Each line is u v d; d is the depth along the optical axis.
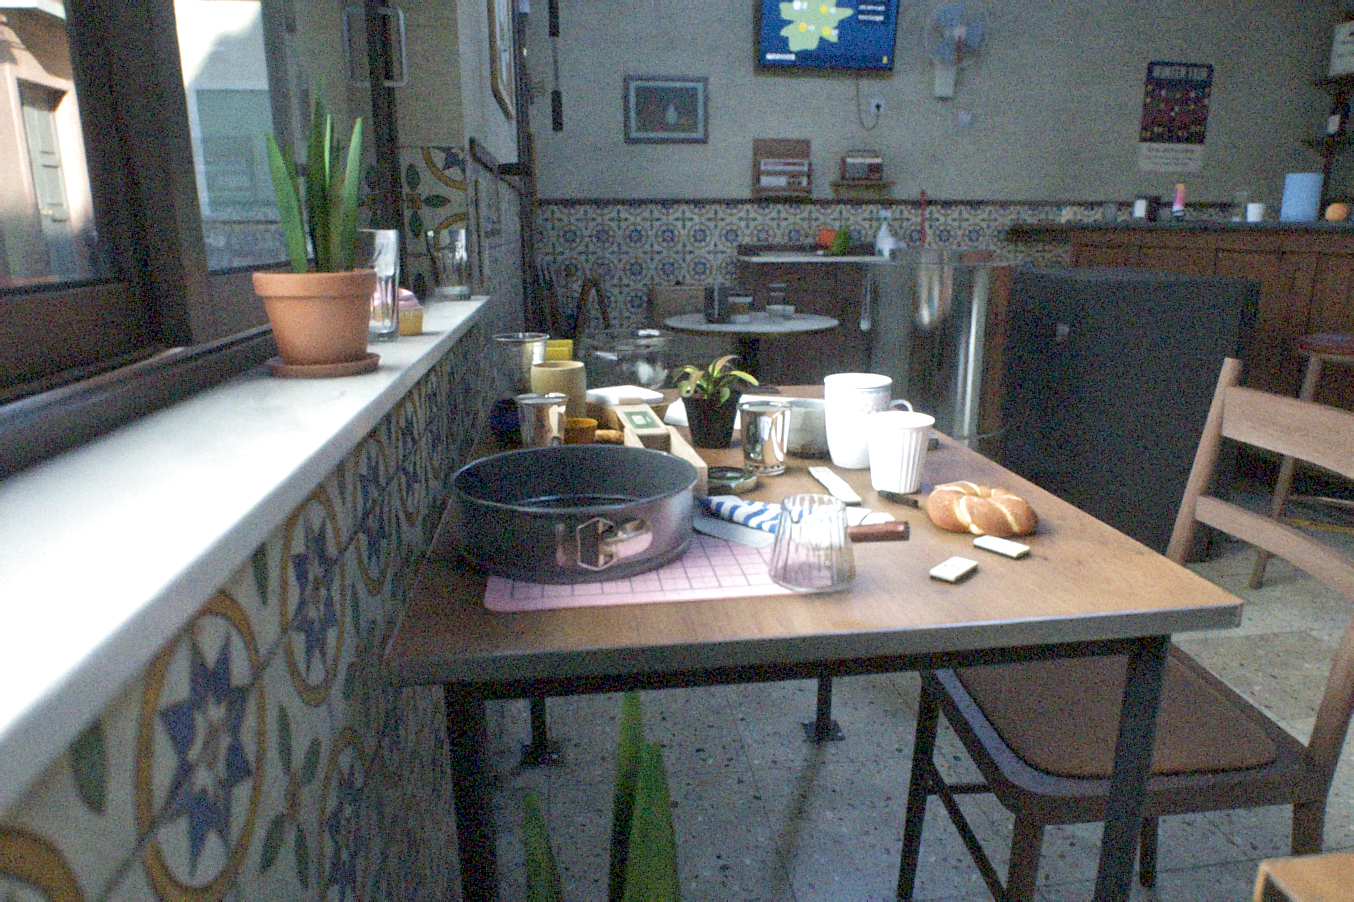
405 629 0.702
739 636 0.690
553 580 0.783
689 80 5.346
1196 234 4.097
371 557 0.809
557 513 0.763
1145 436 2.768
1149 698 0.797
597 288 3.201
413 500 1.030
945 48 5.366
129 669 0.296
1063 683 1.185
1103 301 2.661
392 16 1.612
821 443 1.205
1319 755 1.003
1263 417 1.182
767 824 1.628
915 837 1.402
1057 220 5.888
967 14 5.252
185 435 0.569
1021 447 3.245
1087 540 0.897
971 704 1.162
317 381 0.771
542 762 1.816
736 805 1.683
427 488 1.130
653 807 0.571
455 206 1.708
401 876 0.872
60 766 0.312
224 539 0.384
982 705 1.148
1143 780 0.819
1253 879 1.467
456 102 1.662
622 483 0.994
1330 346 2.448
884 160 5.640
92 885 0.328
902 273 2.344
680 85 5.357
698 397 1.285
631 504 0.780
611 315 5.652
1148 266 4.476
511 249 2.977
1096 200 5.890
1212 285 2.653
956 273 2.293
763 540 0.891
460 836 0.743
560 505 0.999
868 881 1.480
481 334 1.885
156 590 0.324
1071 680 1.194
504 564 0.794
